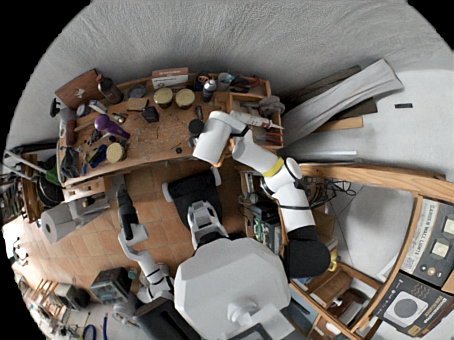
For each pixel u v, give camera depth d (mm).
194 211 968
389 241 597
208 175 1302
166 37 242
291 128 919
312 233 345
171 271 1484
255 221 1563
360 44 239
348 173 437
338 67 481
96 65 163
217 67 554
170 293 385
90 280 894
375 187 688
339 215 1004
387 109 469
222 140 302
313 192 969
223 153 342
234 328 225
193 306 200
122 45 166
